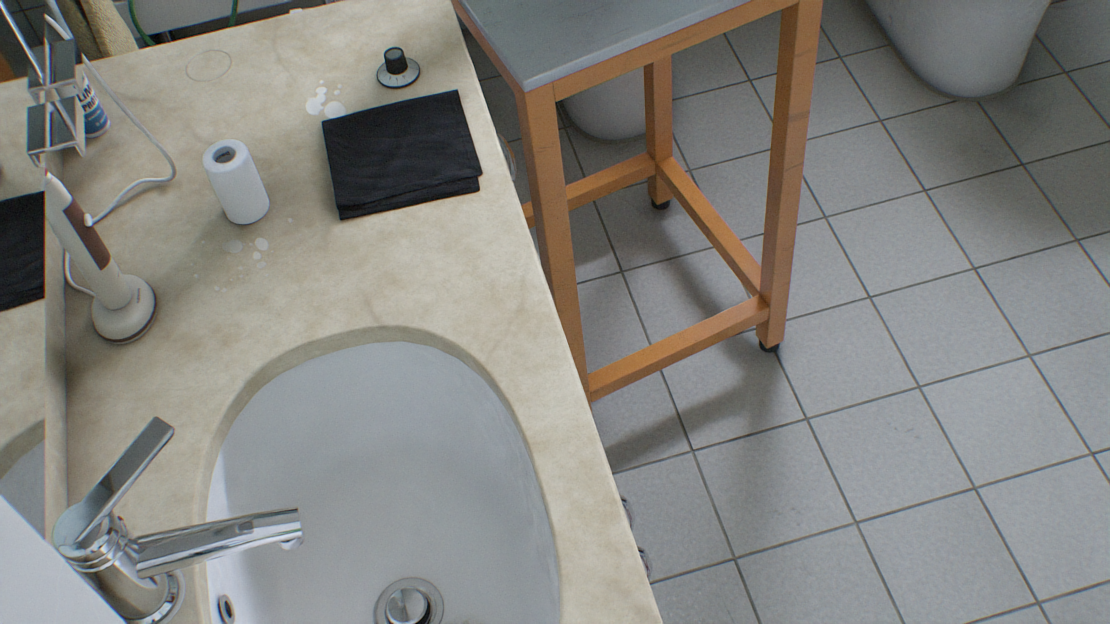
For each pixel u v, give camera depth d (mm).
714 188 2275
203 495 992
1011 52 2259
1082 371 1962
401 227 1136
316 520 1128
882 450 1907
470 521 1116
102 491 834
